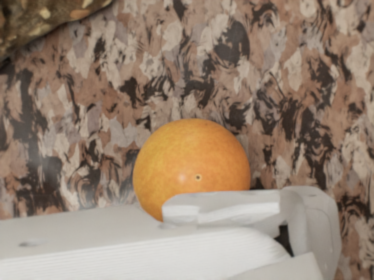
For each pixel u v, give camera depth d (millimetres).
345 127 293
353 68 294
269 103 295
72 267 146
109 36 301
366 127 292
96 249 147
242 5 298
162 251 146
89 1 290
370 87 293
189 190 260
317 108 294
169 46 299
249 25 298
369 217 290
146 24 301
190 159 260
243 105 296
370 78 293
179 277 146
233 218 158
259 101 296
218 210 158
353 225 291
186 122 269
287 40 296
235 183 264
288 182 293
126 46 301
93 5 293
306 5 297
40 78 302
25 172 300
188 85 298
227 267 146
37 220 165
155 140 269
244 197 163
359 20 295
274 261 146
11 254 149
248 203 159
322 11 296
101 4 294
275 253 146
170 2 300
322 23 296
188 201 165
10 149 301
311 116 294
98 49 301
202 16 299
